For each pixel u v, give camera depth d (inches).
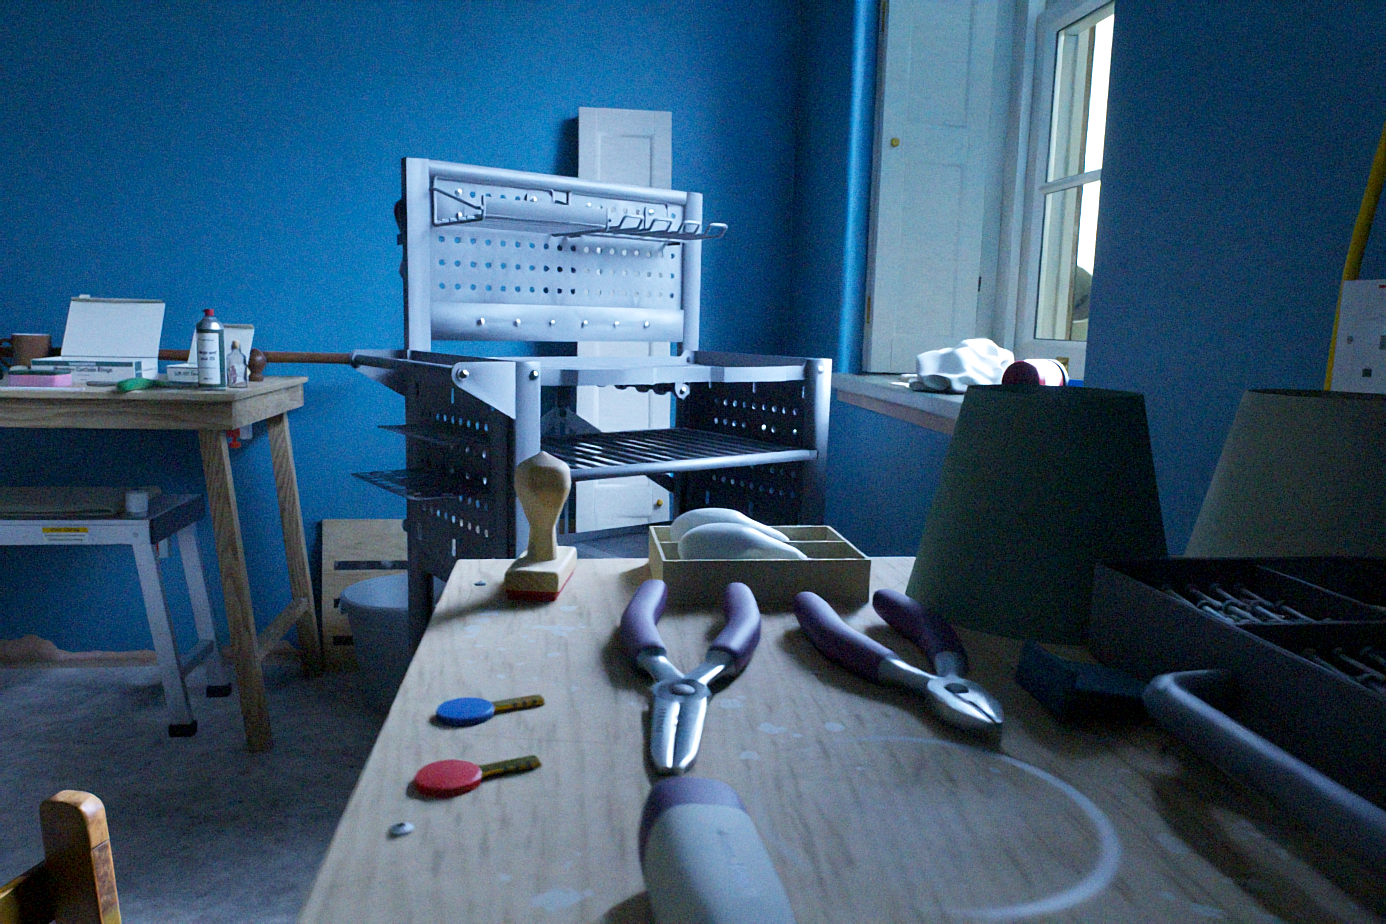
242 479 100.28
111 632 100.84
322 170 96.95
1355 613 16.06
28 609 99.47
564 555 21.99
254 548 101.44
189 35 93.68
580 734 14.20
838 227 85.95
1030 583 19.02
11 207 93.89
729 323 104.31
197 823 71.27
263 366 89.69
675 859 9.17
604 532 80.57
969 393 20.79
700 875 8.81
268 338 98.60
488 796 12.31
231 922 59.93
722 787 10.43
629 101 99.70
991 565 19.44
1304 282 31.58
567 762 13.30
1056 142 82.64
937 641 17.02
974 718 14.30
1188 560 18.23
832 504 87.24
